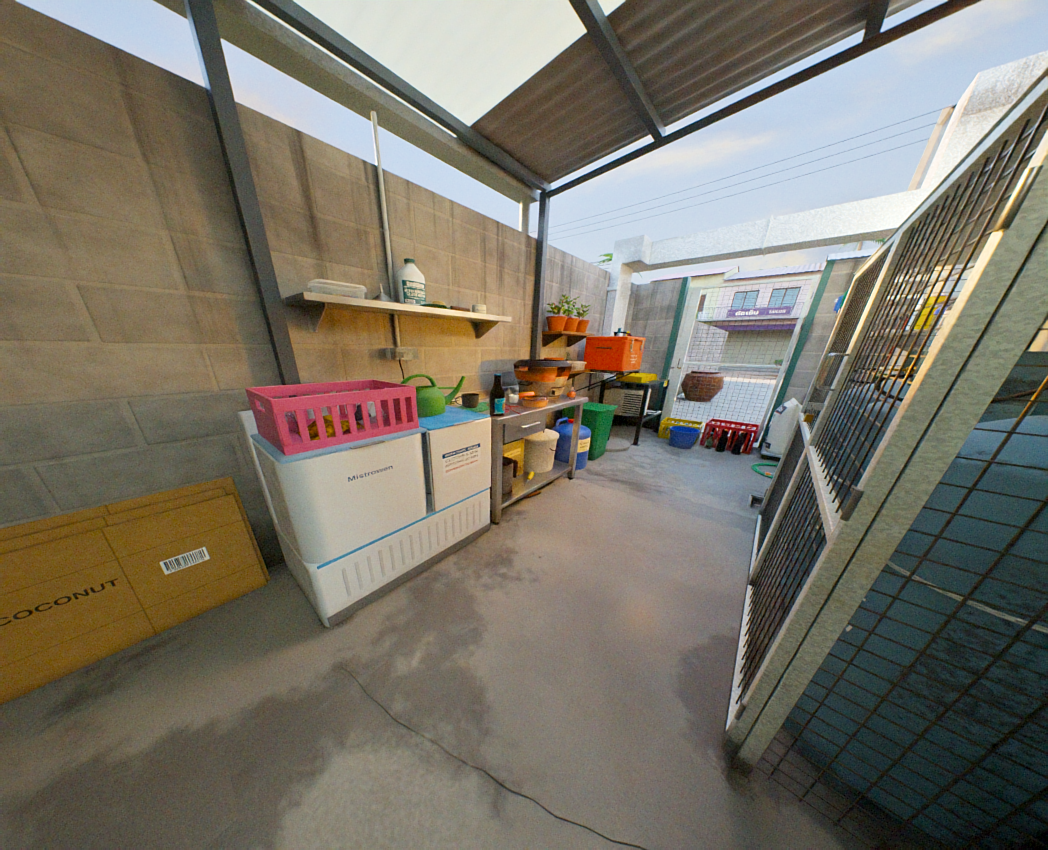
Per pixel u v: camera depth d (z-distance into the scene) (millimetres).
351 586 1006
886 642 543
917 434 389
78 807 615
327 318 1187
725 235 2333
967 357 356
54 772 664
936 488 486
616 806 628
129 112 751
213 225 903
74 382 795
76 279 757
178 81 791
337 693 823
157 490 963
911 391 392
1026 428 453
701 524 1646
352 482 911
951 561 467
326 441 857
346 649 941
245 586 1137
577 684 854
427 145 1390
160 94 776
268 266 974
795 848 579
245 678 856
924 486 395
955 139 1631
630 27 985
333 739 727
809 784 665
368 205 1189
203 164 858
